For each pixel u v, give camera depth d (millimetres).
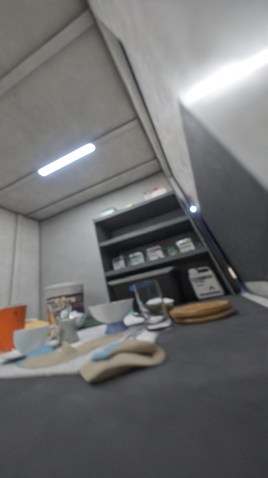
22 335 424
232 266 1092
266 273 514
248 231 475
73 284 1383
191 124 469
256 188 315
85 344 412
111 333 496
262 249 444
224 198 528
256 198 335
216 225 888
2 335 555
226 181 439
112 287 1225
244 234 522
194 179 817
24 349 417
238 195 412
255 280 694
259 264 534
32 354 375
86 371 242
